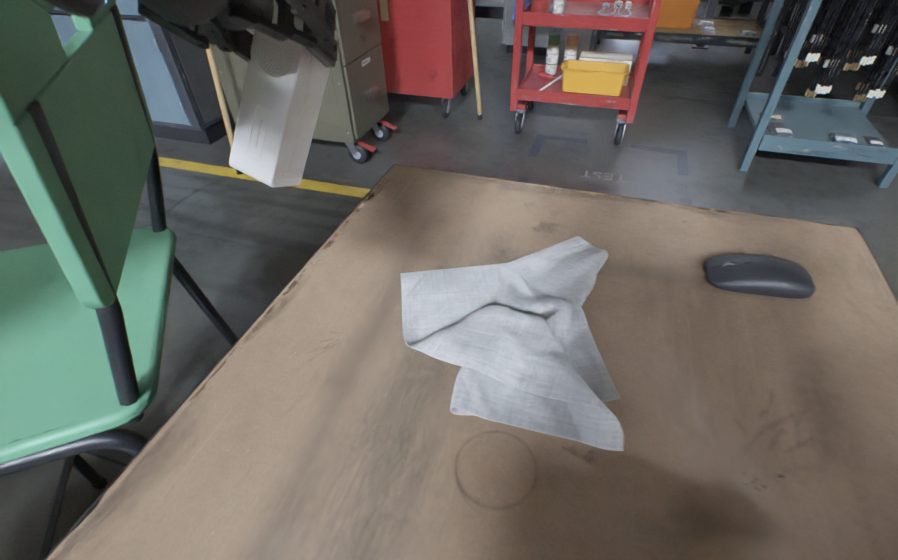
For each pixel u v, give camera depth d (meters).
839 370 0.436
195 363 1.383
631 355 0.453
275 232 1.880
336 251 0.585
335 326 0.489
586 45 3.768
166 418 1.245
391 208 0.658
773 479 0.360
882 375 0.431
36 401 0.497
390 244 0.594
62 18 2.215
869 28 1.877
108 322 0.424
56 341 0.561
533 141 2.465
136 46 2.191
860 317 0.486
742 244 0.582
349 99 2.051
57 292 0.627
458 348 0.442
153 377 0.524
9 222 1.968
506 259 0.568
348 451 0.383
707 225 0.614
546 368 0.421
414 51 2.485
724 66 3.321
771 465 0.368
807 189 2.058
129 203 0.502
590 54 2.450
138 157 0.564
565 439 0.388
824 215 1.905
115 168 0.473
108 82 0.493
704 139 2.448
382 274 0.550
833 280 0.529
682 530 0.333
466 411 0.407
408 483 0.362
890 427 0.391
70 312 0.598
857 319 0.484
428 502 0.351
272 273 1.688
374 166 2.286
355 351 0.463
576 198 0.669
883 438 0.384
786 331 0.473
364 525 0.339
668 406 0.410
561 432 0.391
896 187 2.058
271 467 0.374
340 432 0.396
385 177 0.724
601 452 0.379
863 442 0.381
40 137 0.324
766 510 0.343
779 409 0.406
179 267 0.798
